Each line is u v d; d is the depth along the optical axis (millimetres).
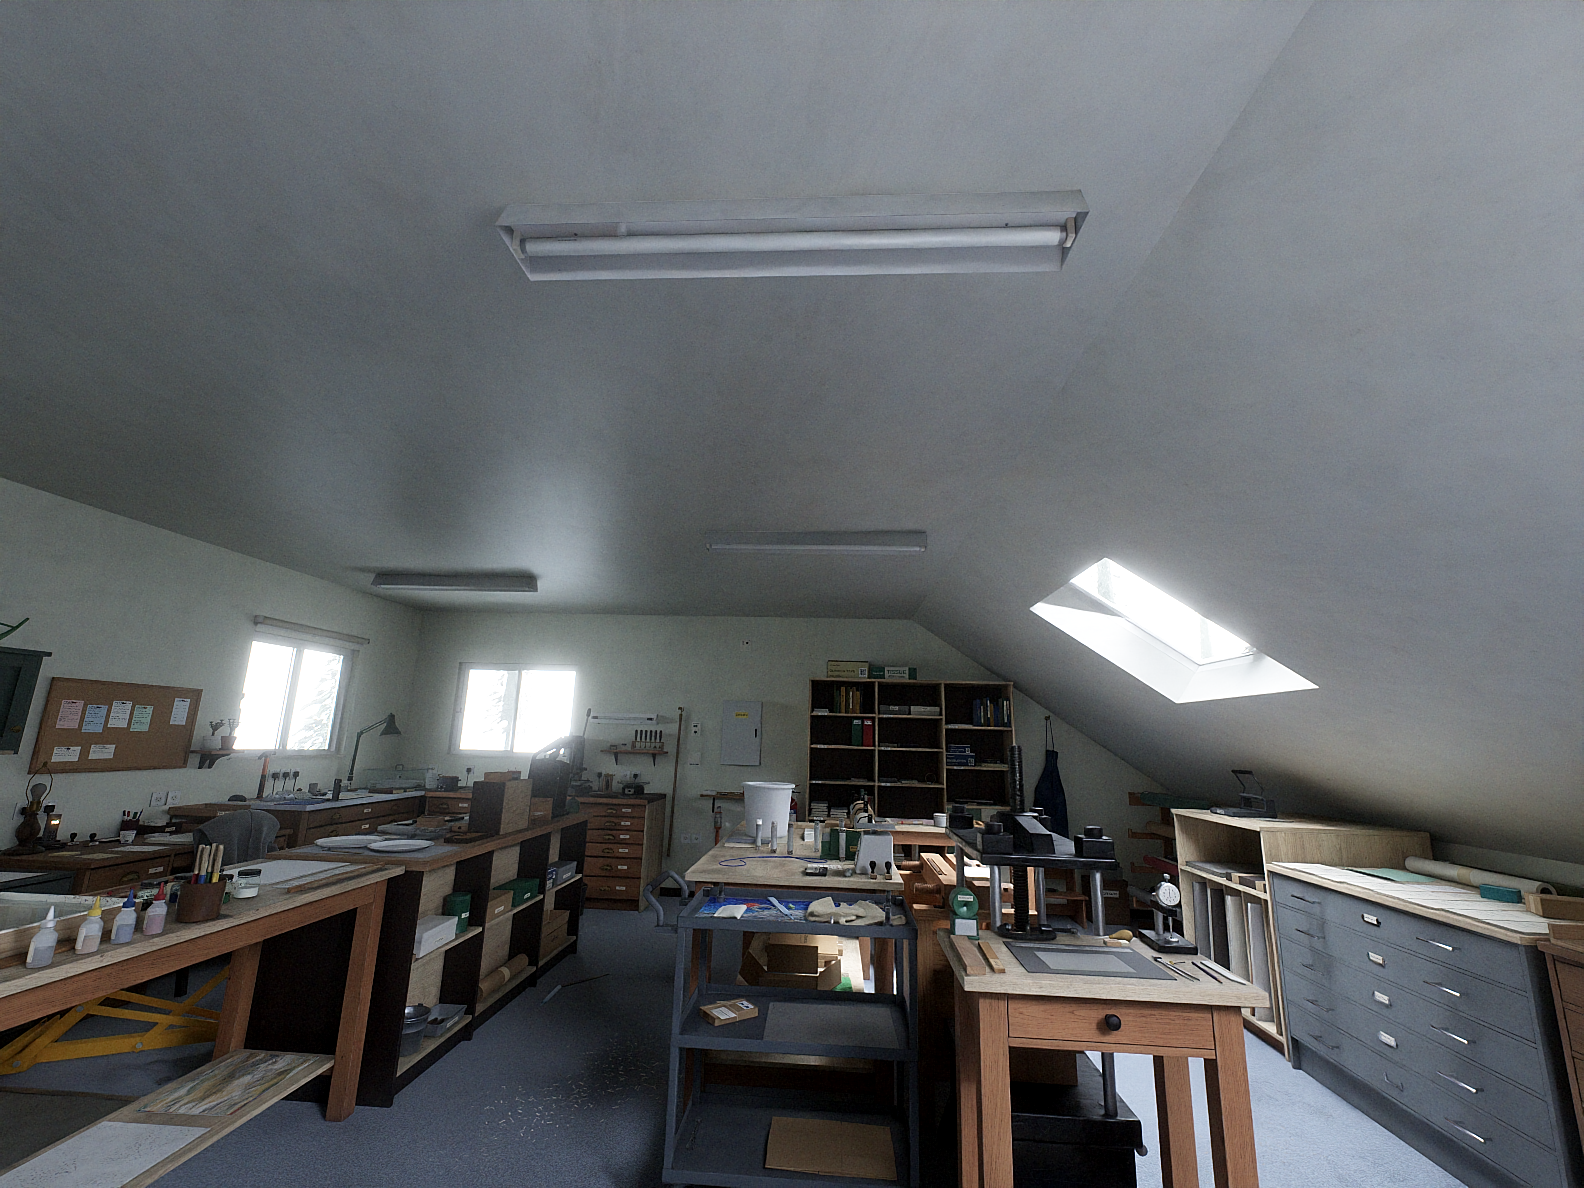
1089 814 5949
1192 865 4062
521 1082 2758
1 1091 2573
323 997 2642
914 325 1898
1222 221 1427
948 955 1761
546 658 6576
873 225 1482
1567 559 1607
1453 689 2291
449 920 2971
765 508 3444
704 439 2666
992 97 1224
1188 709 3971
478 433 2675
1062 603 4170
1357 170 1204
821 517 3556
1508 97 1010
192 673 4347
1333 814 3979
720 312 1867
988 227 1451
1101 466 2440
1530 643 1903
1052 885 5846
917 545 3704
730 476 3036
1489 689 2178
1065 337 1932
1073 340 1945
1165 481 2288
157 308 1926
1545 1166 1998
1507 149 1060
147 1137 1980
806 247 1485
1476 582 1836
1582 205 1062
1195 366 1796
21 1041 2703
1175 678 4030
